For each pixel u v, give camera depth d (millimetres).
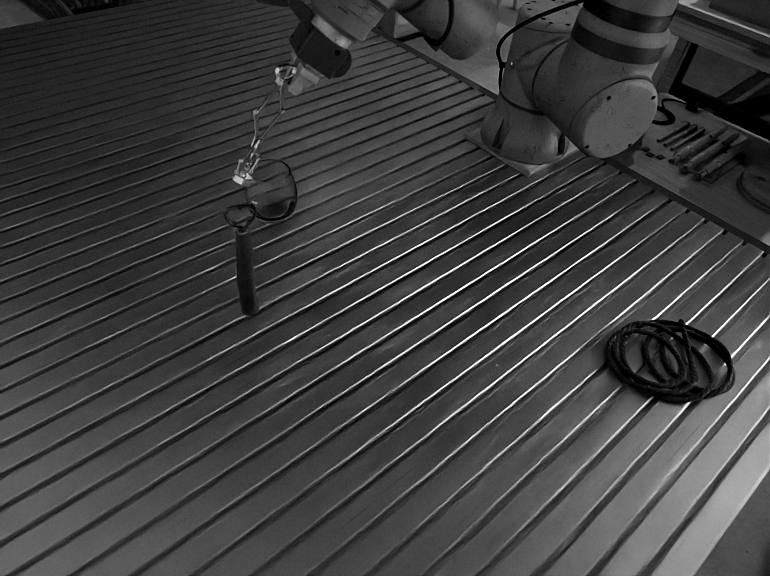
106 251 990
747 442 845
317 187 1168
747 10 1703
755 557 1489
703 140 2340
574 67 1009
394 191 1178
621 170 1310
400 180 1207
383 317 939
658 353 950
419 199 1167
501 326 947
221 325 899
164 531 679
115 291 931
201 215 1076
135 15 1666
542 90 1099
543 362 902
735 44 1736
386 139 1312
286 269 997
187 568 653
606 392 872
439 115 1408
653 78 3446
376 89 1476
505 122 1254
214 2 1772
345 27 797
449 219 1130
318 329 926
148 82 1401
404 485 743
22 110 1270
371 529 712
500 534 709
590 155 1066
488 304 979
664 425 839
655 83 3401
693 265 1095
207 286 954
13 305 892
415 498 732
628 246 1118
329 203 1133
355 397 829
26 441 741
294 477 738
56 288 924
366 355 882
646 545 715
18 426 755
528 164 1267
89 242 1002
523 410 837
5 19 3272
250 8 1763
